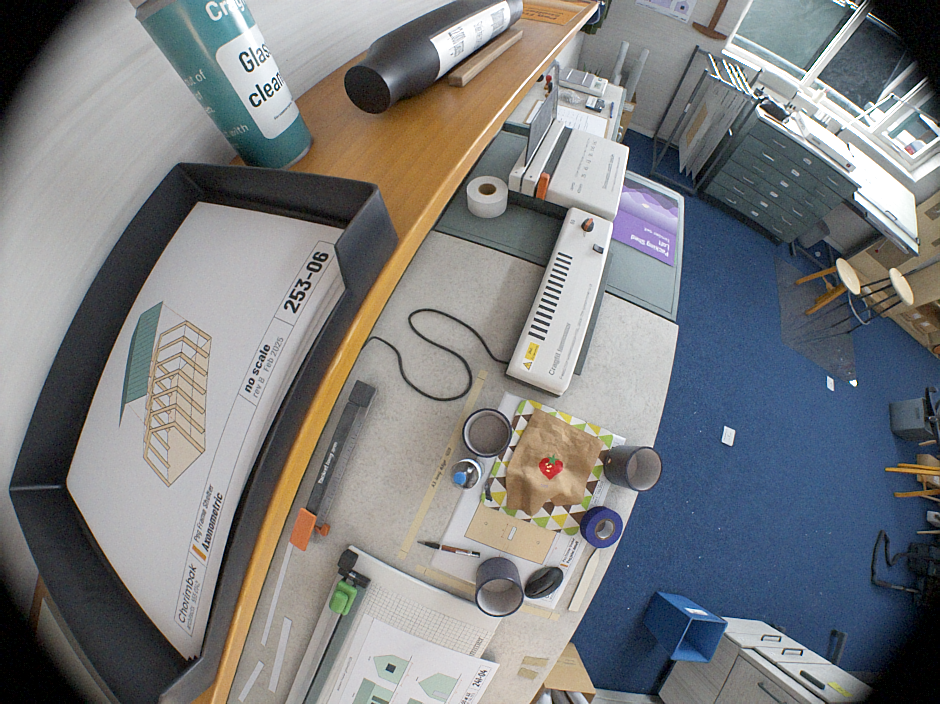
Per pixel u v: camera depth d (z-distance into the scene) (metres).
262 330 0.148
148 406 0.135
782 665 0.513
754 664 0.580
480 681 0.420
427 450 0.608
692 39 1.229
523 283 0.716
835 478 1.209
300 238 0.166
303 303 0.151
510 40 0.255
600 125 0.922
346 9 0.220
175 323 0.153
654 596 1.139
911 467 1.012
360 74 0.168
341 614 0.475
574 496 0.515
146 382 0.140
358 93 0.187
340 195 0.143
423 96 0.224
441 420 0.626
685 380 1.513
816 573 1.019
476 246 0.752
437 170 0.187
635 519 1.303
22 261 0.079
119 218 0.139
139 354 0.147
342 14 0.221
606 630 1.111
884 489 1.102
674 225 0.767
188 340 0.148
